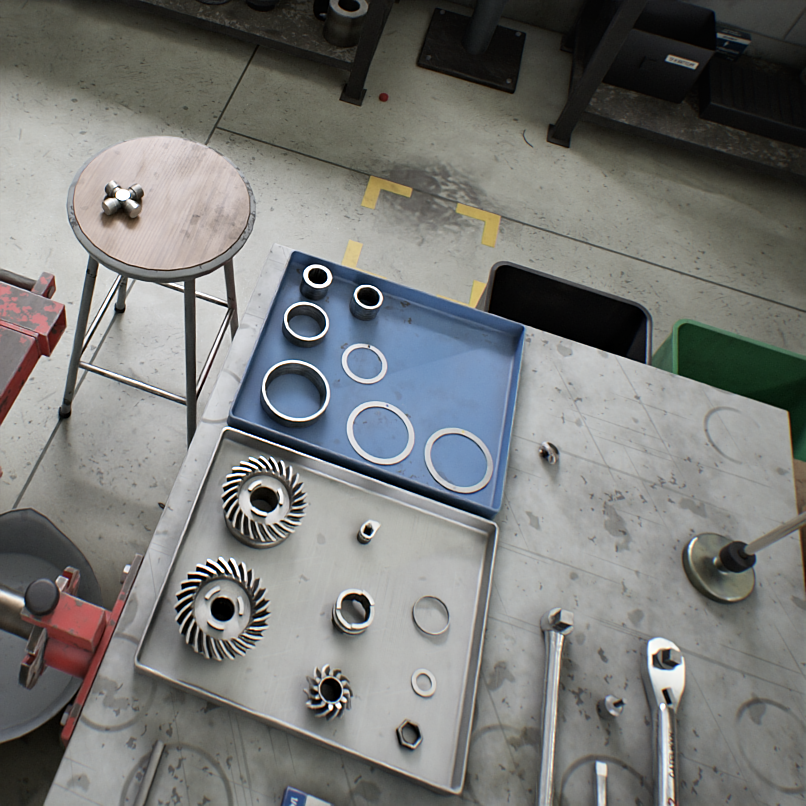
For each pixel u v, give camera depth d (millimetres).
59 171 2400
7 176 2368
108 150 1560
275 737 787
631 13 2307
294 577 876
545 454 991
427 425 1001
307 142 2577
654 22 2706
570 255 2403
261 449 954
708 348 1609
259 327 1066
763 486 1001
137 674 807
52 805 737
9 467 1850
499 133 2693
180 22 2874
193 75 2713
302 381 1021
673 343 1544
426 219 2431
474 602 879
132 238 1438
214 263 1429
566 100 2830
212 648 766
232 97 2668
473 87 2821
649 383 1075
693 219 2543
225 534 896
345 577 881
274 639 837
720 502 982
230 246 1450
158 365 2045
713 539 937
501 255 2376
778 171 2523
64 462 1870
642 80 2627
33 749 1529
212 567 810
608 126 2598
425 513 933
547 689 822
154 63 2730
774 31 2808
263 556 886
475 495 953
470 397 1031
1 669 1601
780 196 2646
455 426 1004
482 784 780
